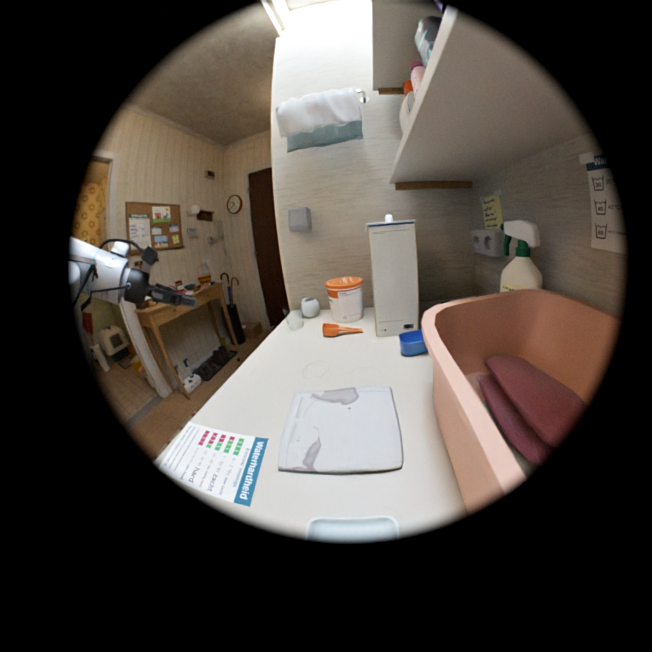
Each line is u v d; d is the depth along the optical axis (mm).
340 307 528
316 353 396
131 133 685
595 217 133
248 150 2000
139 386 918
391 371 313
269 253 2200
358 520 69
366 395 249
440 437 160
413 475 118
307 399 252
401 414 213
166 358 915
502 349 253
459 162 358
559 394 91
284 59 515
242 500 80
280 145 596
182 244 1464
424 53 182
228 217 2179
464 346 259
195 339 1500
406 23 205
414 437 170
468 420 80
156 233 1151
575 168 150
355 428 190
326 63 511
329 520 69
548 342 198
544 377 128
